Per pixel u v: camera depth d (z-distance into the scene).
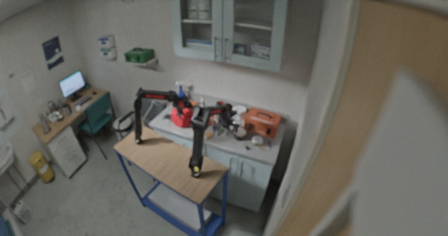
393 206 0.061
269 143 1.570
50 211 1.780
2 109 1.362
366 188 0.099
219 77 1.813
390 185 0.071
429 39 0.069
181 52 1.484
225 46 1.276
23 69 1.628
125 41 1.994
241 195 1.863
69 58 2.334
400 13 0.109
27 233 1.412
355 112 0.244
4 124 1.422
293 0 1.177
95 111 2.271
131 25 1.838
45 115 2.168
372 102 0.184
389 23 0.137
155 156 1.435
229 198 1.977
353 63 0.288
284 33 1.125
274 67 1.268
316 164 0.449
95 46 2.239
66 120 2.078
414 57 0.094
